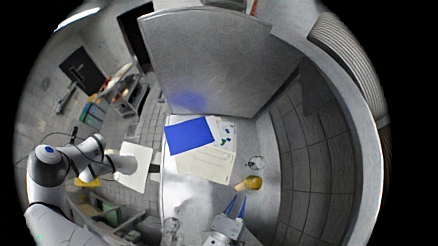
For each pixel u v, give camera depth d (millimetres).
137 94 1342
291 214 243
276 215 322
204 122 583
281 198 335
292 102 274
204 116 596
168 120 570
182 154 530
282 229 256
